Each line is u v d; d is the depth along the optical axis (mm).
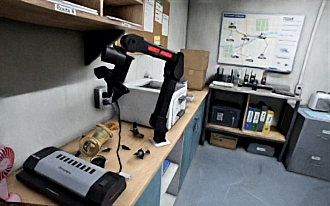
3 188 396
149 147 795
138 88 956
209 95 2101
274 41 2017
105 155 702
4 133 508
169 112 920
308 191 1525
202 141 2302
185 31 2364
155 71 1619
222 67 2367
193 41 2415
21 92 536
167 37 1722
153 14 1341
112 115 1084
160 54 681
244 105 2200
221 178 1684
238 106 2211
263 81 2078
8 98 503
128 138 860
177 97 1023
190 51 1985
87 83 832
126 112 1025
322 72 1922
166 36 1692
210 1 2178
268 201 1394
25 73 538
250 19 2050
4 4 315
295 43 1935
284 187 1563
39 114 609
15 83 514
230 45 2232
